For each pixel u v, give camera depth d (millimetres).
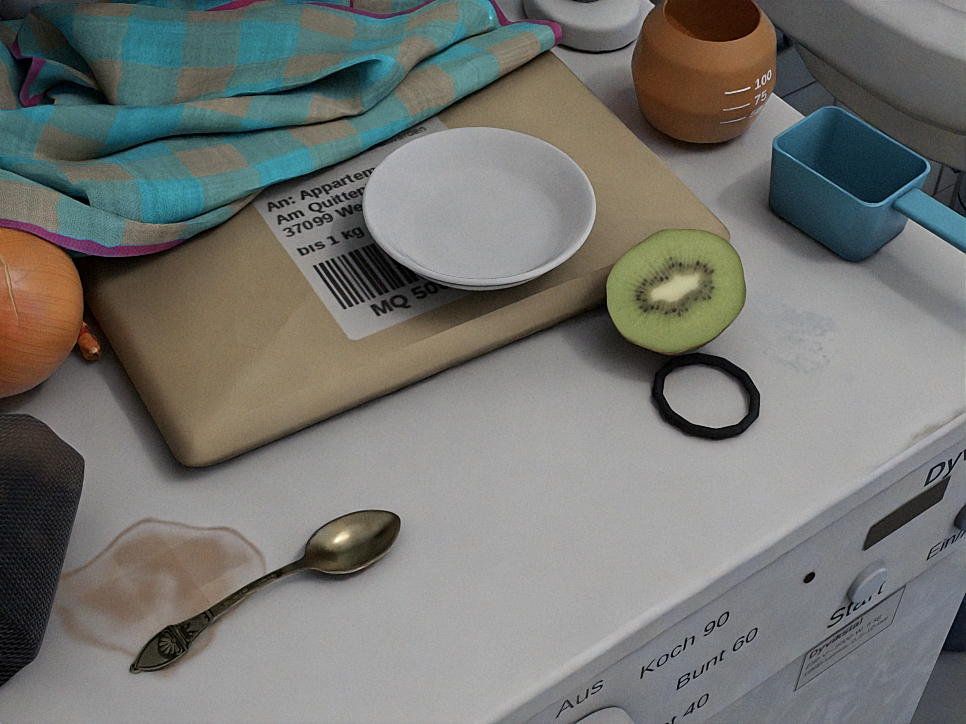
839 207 698
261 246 684
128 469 629
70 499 578
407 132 738
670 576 599
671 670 643
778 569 646
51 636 576
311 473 629
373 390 642
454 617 584
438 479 628
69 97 748
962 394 665
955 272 715
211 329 649
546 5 823
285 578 595
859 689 848
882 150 722
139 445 638
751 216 738
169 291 664
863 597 721
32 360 617
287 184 711
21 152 699
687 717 691
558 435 645
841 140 737
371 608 586
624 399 659
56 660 569
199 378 631
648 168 724
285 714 556
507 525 614
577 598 591
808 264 717
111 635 577
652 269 659
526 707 567
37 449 570
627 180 718
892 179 725
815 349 681
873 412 657
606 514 618
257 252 681
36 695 559
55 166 670
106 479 625
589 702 611
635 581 597
